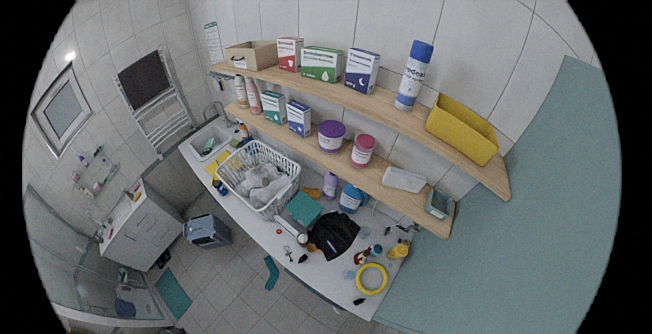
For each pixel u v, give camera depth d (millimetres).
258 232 890
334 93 451
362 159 636
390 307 563
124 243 803
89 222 520
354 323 1208
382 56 443
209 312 1122
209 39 843
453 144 335
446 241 513
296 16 479
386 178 612
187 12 695
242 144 1264
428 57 285
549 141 140
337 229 922
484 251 279
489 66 246
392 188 635
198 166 1153
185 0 589
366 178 659
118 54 404
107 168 703
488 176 293
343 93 455
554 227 87
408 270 676
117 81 505
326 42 512
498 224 273
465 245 381
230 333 1027
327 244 870
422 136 359
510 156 312
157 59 719
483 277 228
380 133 661
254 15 551
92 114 429
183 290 1191
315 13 438
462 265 338
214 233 1312
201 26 780
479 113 352
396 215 941
